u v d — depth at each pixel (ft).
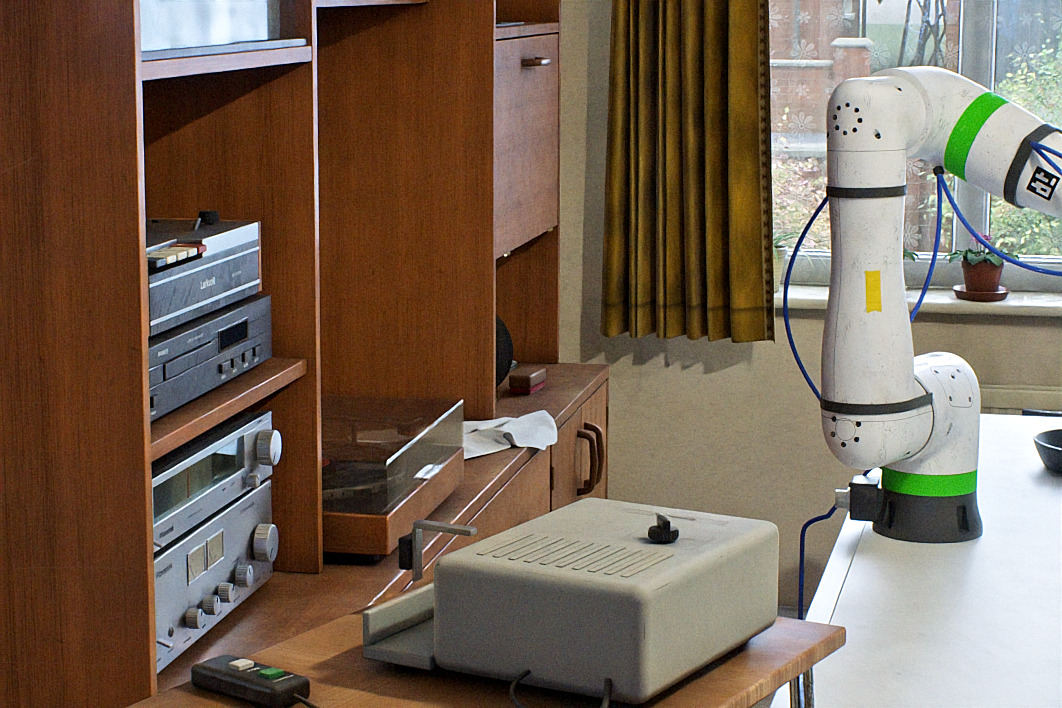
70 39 7.070
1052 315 15.583
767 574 6.184
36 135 7.145
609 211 15.768
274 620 8.563
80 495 7.314
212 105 9.005
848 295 9.678
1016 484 11.414
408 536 6.518
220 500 8.384
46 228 7.189
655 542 5.994
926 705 7.924
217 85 8.987
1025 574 9.680
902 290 9.723
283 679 5.713
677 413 16.514
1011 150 9.755
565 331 16.587
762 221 15.656
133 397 7.221
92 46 7.059
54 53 7.088
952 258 15.796
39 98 7.123
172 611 7.894
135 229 7.127
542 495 12.257
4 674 7.475
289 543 9.238
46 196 7.171
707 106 15.440
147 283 7.588
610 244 15.783
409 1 11.751
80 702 7.434
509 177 12.667
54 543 7.360
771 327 15.746
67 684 7.433
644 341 16.477
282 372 8.781
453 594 5.818
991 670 8.328
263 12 8.900
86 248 7.172
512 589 5.722
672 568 5.735
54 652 7.424
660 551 5.900
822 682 8.183
